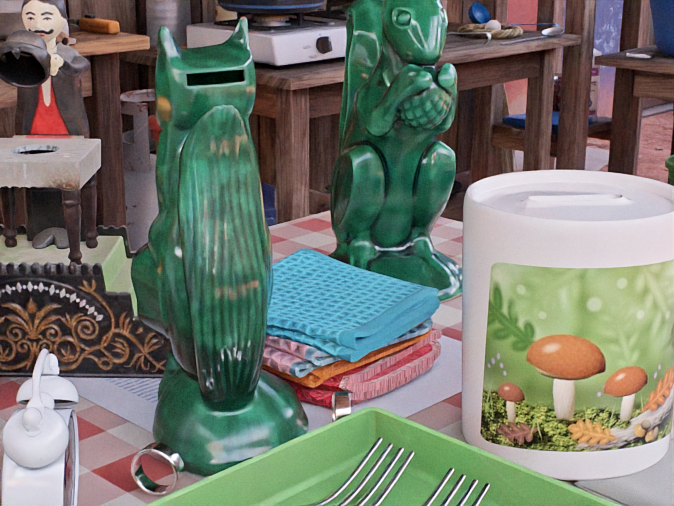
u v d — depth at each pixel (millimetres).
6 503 455
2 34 2091
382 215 792
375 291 667
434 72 712
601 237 506
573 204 549
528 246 516
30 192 689
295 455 524
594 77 3653
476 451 516
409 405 625
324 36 2617
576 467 539
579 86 3399
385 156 768
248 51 538
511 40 3109
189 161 516
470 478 521
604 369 524
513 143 3620
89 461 563
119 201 2269
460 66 2964
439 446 531
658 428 549
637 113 3314
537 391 533
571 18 3367
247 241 525
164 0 2799
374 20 792
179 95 519
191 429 548
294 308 639
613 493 529
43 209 692
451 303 781
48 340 651
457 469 526
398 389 645
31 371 657
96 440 585
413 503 518
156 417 569
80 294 642
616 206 548
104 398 631
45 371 487
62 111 673
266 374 587
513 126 3624
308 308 639
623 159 3322
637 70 3245
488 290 538
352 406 622
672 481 540
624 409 533
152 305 553
